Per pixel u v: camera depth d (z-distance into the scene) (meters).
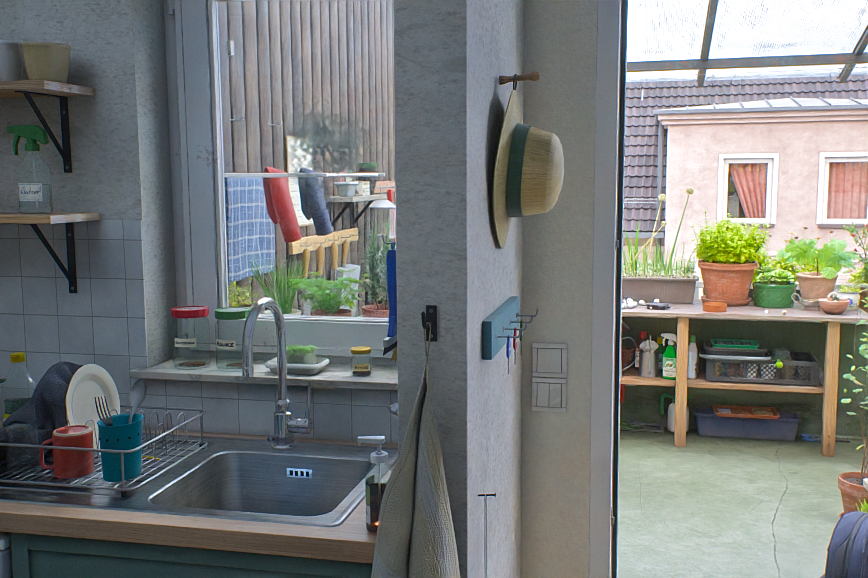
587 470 2.153
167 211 2.455
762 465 4.949
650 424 5.617
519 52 2.002
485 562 1.623
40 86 2.129
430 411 1.475
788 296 5.311
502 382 1.872
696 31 5.198
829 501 4.413
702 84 5.889
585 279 2.101
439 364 1.514
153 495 1.896
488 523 1.739
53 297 2.410
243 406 2.325
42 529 1.797
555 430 2.159
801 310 5.237
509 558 2.021
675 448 5.253
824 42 5.267
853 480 4.161
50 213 2.283
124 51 2.291
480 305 1.607
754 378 5.246
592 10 2.027
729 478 4.739
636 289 5.580
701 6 4.888
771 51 5.419
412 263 1.504
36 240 2.401
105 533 1.767
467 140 1.462
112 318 2.379
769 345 5.497
